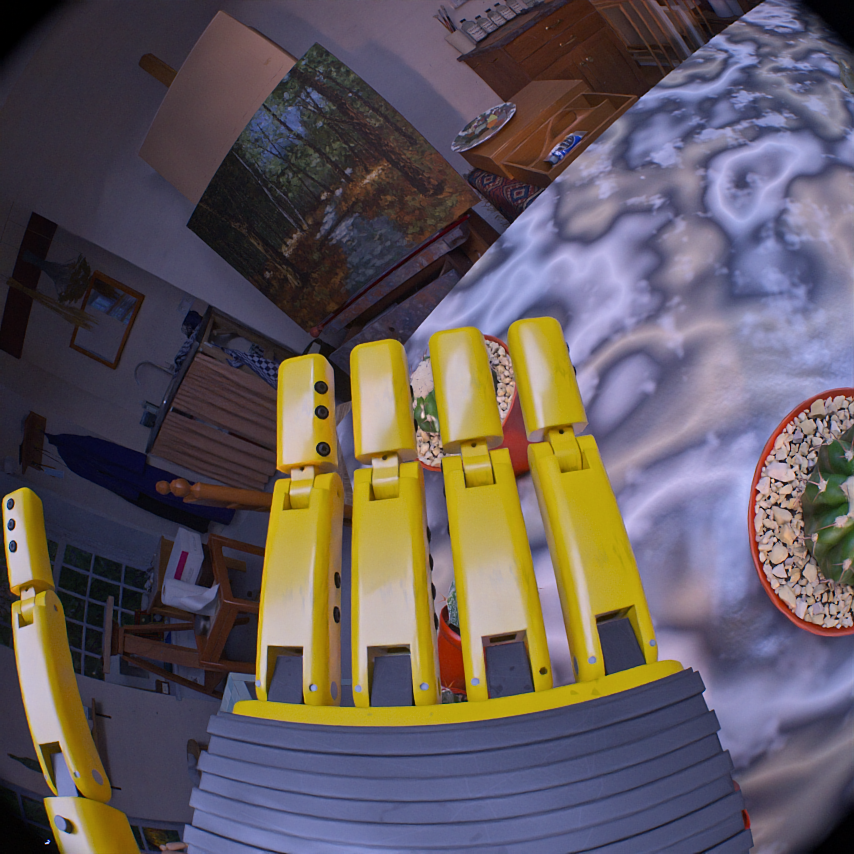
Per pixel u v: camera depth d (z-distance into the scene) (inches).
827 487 3.39
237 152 39.81
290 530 3.16
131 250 56.87
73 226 47.12
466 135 38.89
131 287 72.67
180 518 95.59
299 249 51.40
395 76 54.05
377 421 3.56
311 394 3.71
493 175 38.36
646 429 9.67
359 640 2.52
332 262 52.34
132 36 27.02
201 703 73.24
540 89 32.91
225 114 35.29
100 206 48.03
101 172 43.83
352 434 19.92
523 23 39.56
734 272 8.76
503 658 2.40
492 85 58.16
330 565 3.08
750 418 7.58
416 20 46.02
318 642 2.56
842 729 2.72
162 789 45.52
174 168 41.80
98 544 93.40
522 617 2.48
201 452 92.11
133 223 53.82
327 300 57.85
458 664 9.12
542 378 3.52
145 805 38.51
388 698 2.24
